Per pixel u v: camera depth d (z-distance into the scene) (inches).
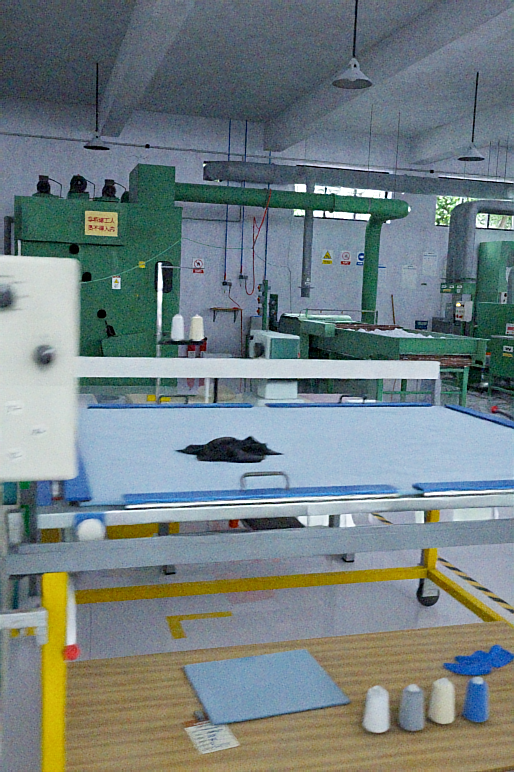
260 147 502.64
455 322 439.88
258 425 99.74
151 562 58.76
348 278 531.49
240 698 82.23
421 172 536.23
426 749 74.93
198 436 90.46
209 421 100.72
